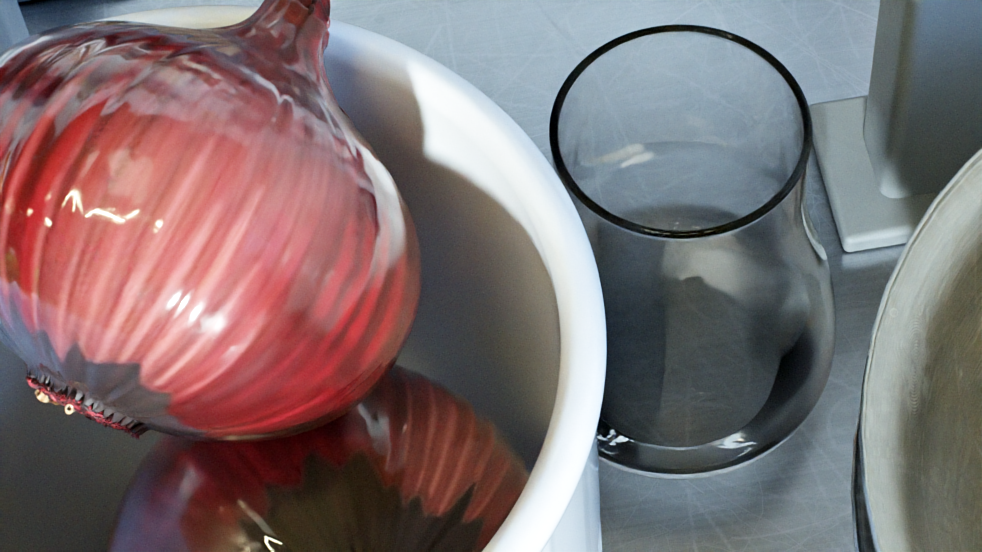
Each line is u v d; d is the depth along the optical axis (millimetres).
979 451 506
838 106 616
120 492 533
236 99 364
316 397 376
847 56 633
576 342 377
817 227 605
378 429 417
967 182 489
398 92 413
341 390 378
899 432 468
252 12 416
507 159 398
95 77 362
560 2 648
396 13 649
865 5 642
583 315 379
